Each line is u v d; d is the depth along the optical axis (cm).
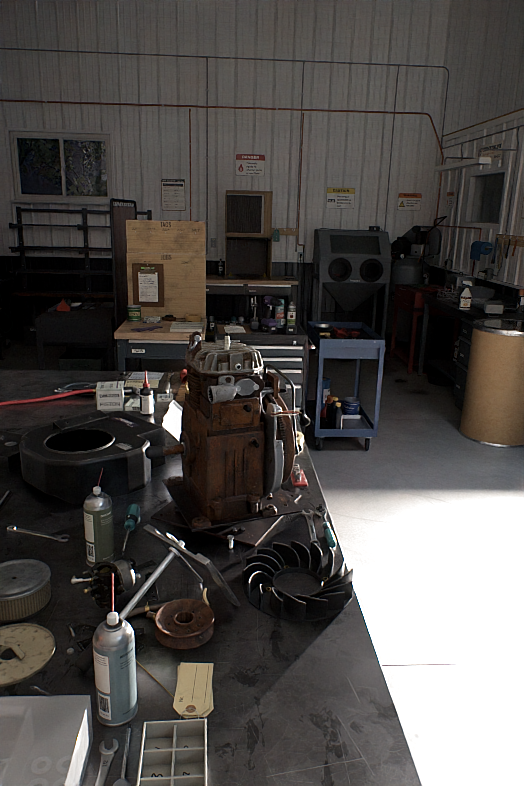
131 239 438.3
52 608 124.1
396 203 767.0
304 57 715.1
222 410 144.4
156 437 190.7
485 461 436.8
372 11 704.6
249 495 153.2
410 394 595.7
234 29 702.7
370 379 646.0
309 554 140.0
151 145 733.7
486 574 298.5
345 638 117.6
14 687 103.5
